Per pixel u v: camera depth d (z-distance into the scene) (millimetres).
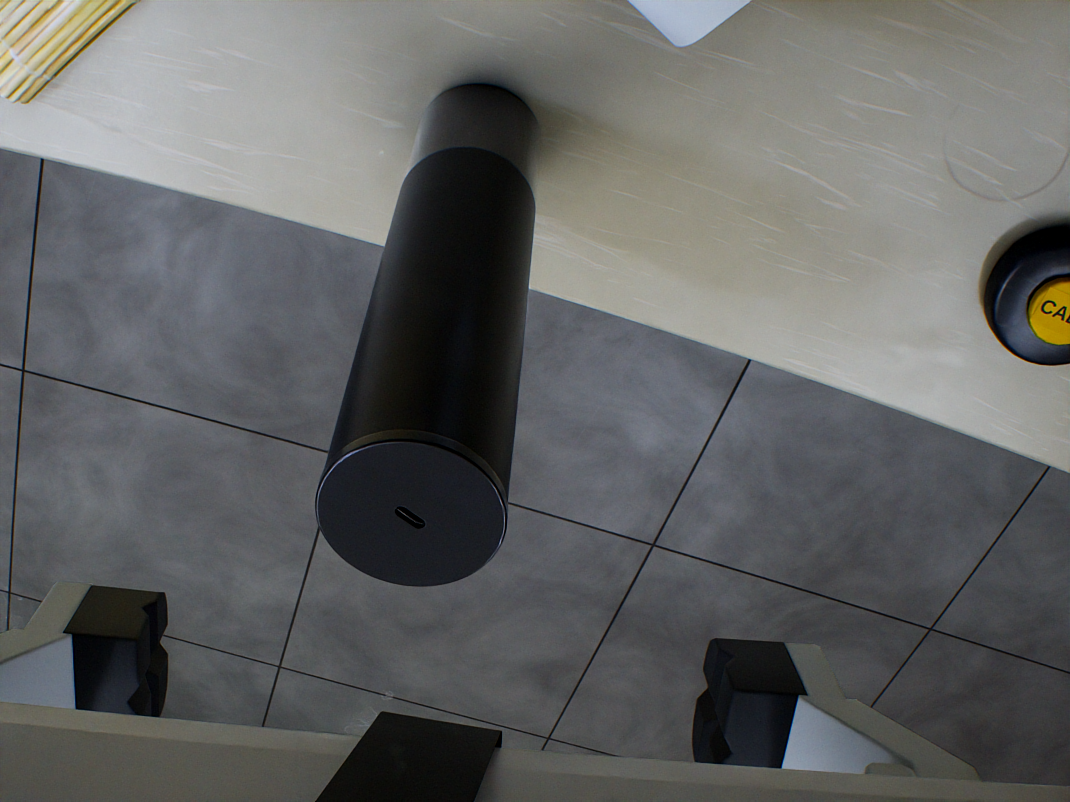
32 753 117
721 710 161
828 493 1521
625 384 1457
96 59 502
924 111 468
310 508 1654
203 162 532
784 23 454
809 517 1551
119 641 158
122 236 1406
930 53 451
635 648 1750
